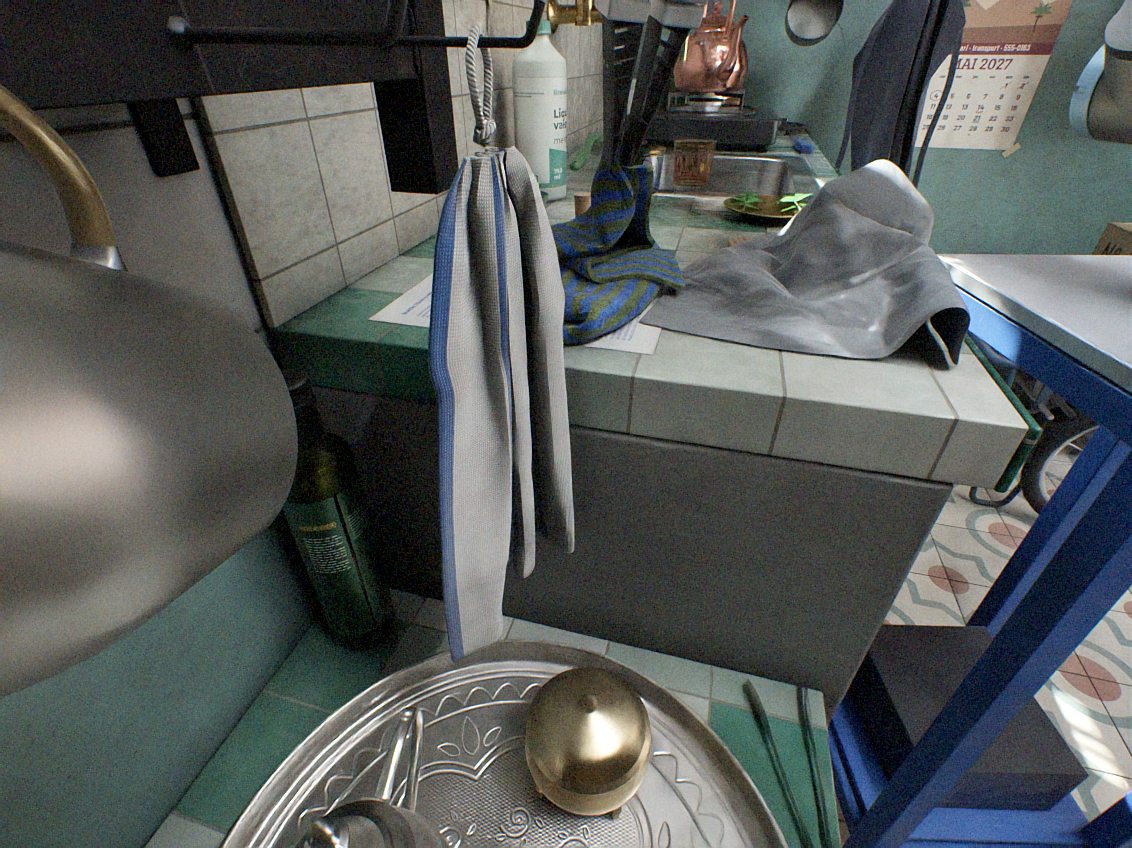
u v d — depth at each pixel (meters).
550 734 0.387
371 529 0.481
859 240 0.455
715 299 0.465
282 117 0.415
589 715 0.388
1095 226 1.546
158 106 0.331
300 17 0.193
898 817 0.622
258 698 0.495
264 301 0.428
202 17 0.159
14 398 0.066
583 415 0.406
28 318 0.072
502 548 0.360
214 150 0.368
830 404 0.350
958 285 0.535
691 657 0.528
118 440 0.076
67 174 0.093
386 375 0.436
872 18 1.433
